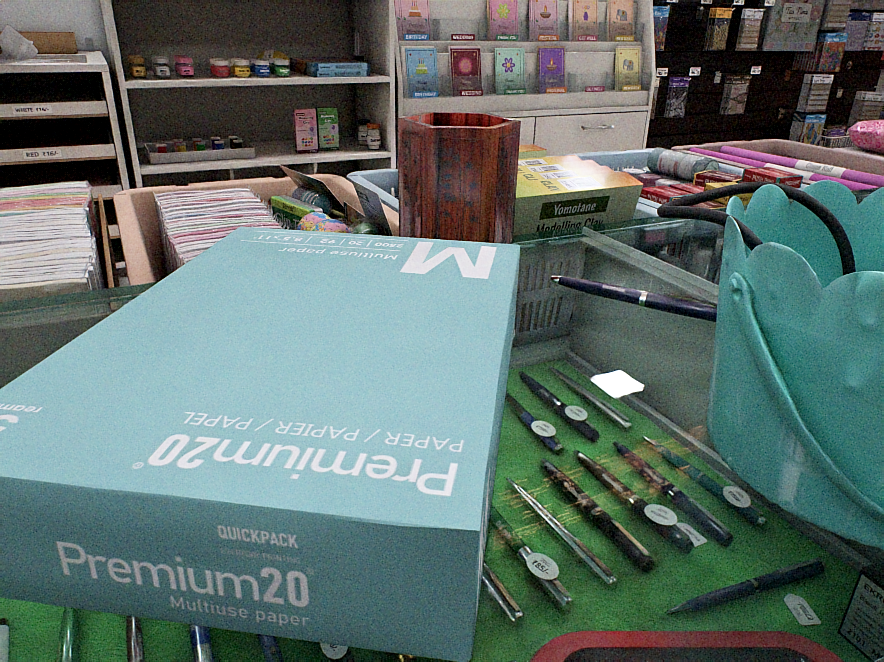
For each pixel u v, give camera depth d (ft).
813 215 1.314
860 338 0.886
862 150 4.604
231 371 1.011
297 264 1.441
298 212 2.790
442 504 0.750
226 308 1.221
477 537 0.719
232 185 3.229
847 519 0.992
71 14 7.349
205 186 3.180
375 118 8.453
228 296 1.272
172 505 0.759
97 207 3.041
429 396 0.957
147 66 7.824
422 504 0.749
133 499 0.763
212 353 1.062
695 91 11.453
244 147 8.176
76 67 5.895
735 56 11.533
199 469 0.796
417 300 1.274
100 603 0.846
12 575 0.851
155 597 0.828
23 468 0.791
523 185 2.466
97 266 2.065
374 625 0.795
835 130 12.105
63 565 0.830
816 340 0.931
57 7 7.272
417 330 1.154
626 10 9.438
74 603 0.852
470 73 8.474
